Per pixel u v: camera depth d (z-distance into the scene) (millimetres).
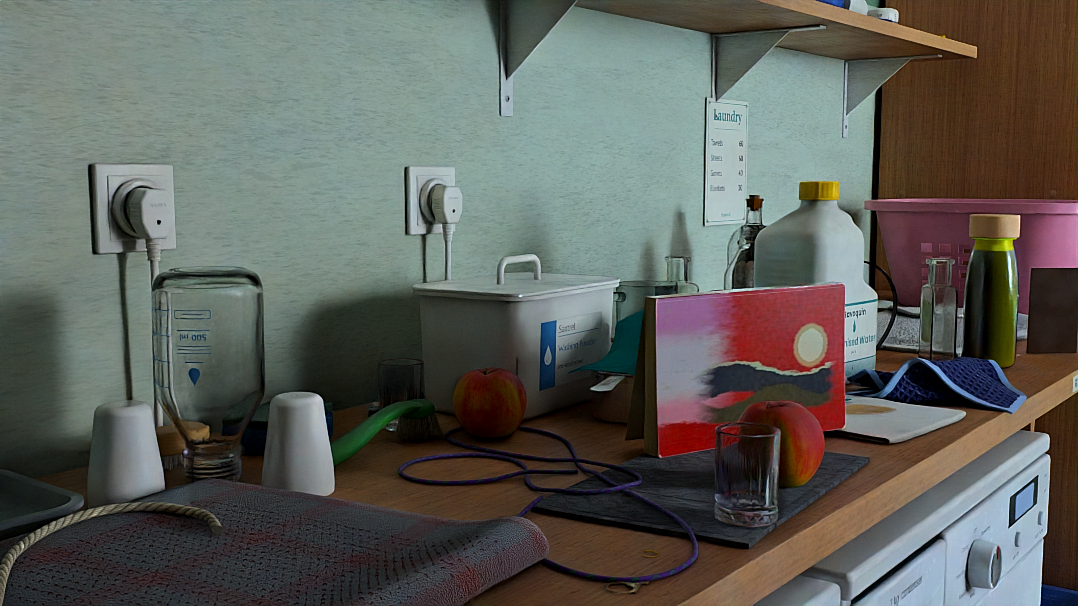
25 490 852
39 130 958
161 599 624
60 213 977
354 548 711
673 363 989
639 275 1731
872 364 1386
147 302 1051
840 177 2320
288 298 1184
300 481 870
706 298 999
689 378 998
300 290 1196
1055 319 1586
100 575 661
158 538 732
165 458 981
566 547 764
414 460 986
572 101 1560
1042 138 2242
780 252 1322
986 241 1456
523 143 1480
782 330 1044
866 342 1369
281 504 797
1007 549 1198
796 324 1051
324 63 1201
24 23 941
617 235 1674
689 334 994
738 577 723
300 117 1180
